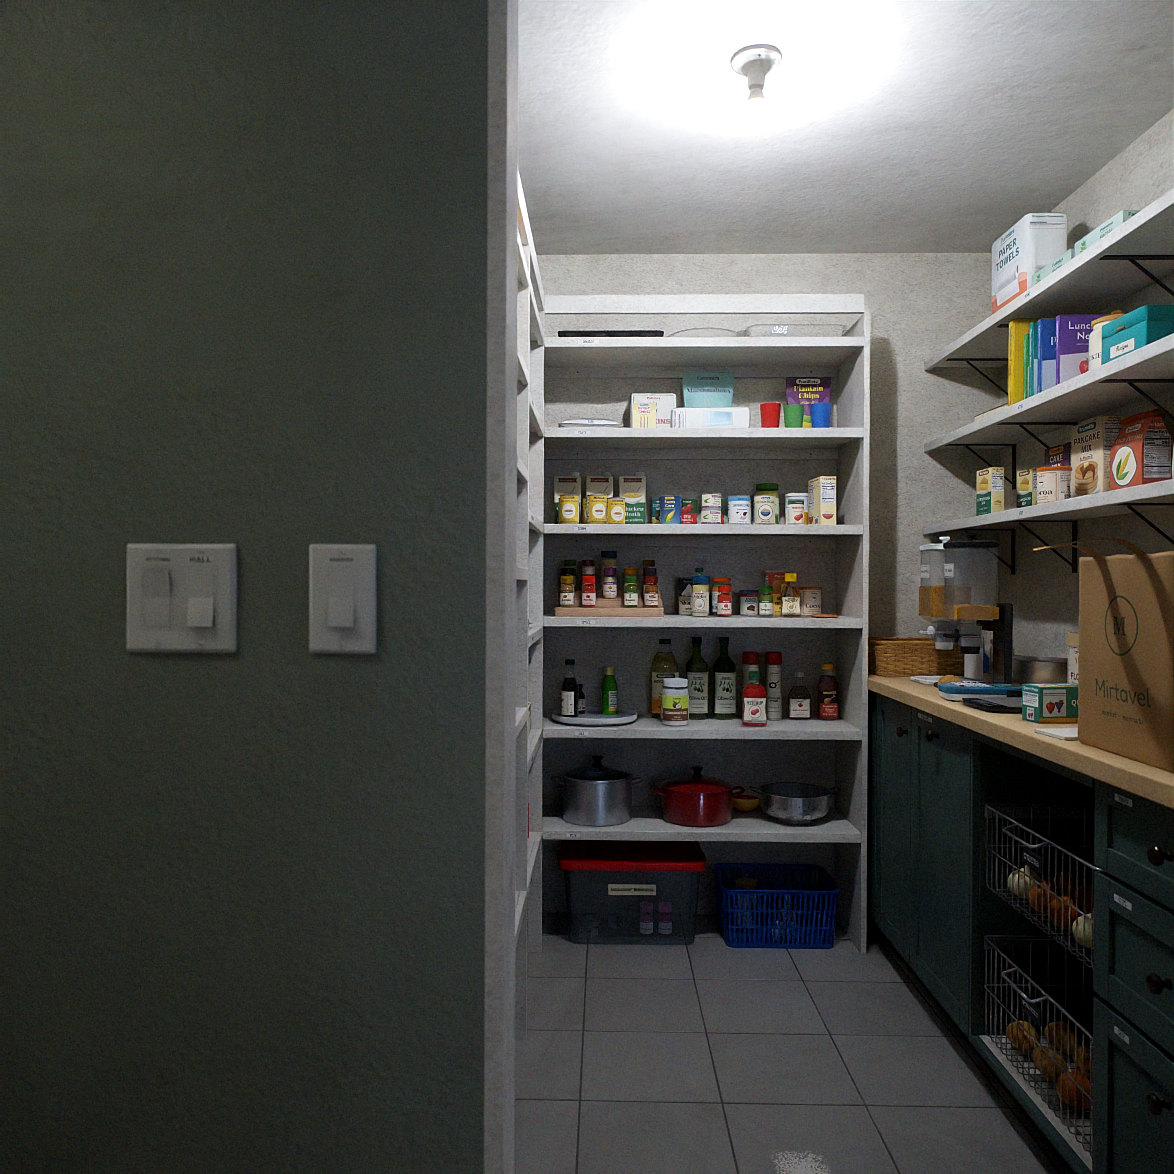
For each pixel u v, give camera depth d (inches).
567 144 99.14
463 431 37.17
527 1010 102.08
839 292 131.27
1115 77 85.68
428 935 37.32
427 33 37.11
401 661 37.28
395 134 37.16
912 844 103.67
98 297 37.49
